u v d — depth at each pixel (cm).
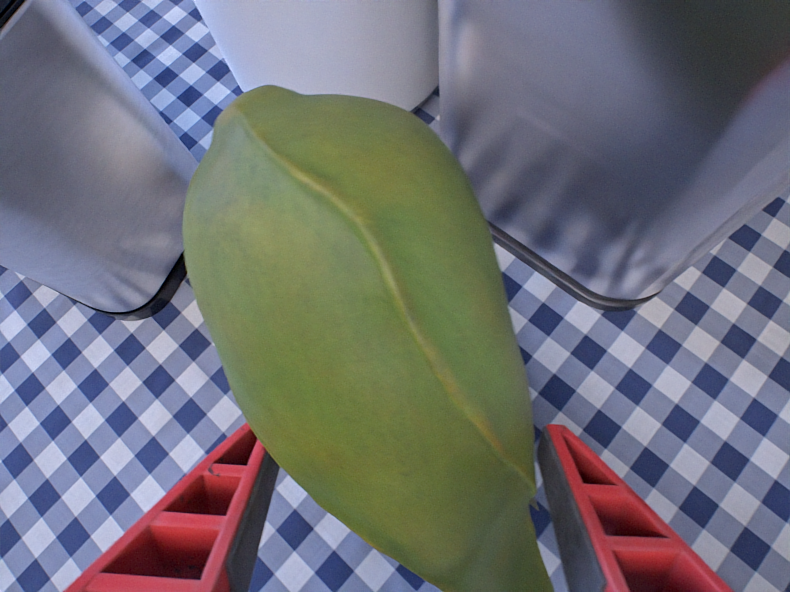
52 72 14.2
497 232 22.2
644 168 12.9
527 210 18.6
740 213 13.1
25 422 22.0
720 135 10.6
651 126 11.6
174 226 21.7
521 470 11.2
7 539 20.4
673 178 12.4
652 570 9.6
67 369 22.7
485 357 9.0
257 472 10.7
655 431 19.8
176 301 23.4
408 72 21.9
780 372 20.1
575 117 13.1
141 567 9.3
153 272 21.6
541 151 15.3
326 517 19.7
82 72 15.1
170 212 21.1
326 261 7.3
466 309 8.5
